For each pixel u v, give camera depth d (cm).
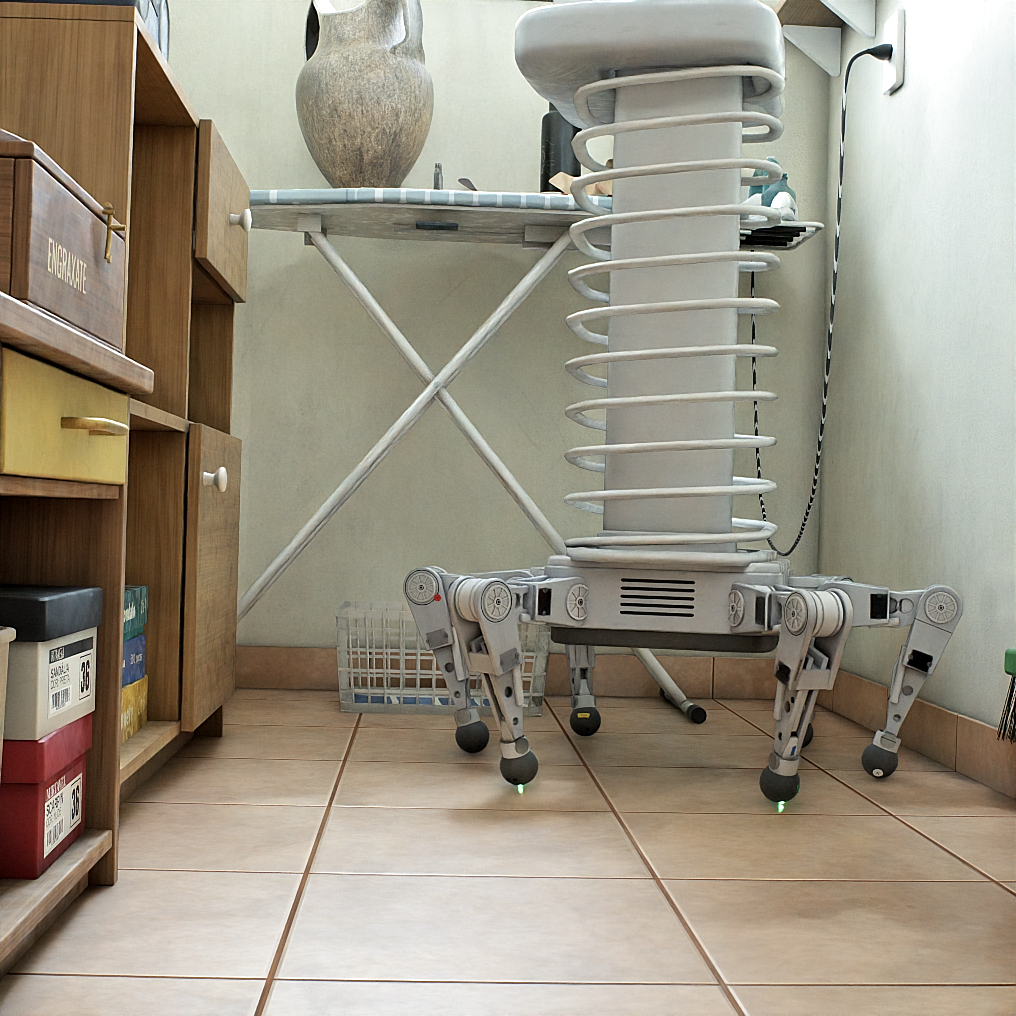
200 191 182.8
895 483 241.8
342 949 114.9
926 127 230.4
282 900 128.9
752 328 284.2
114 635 131.7
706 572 186.9
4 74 142.0
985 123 205.2
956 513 213.1
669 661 286.6
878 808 178.9
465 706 210.7
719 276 190.1
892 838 161.7
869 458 256.6
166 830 155.4
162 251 181.6
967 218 211.5
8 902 106.0
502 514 285.7
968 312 210.3
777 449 288.6
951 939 122.0
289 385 283.5
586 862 146.8
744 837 160.4
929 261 227.7
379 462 271.7
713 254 184.8
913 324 234.7
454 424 285.2
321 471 283.9
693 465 189.9
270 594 283.3
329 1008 101.0
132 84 142.9
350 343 284.2
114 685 131.7
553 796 181.4
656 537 185.4
